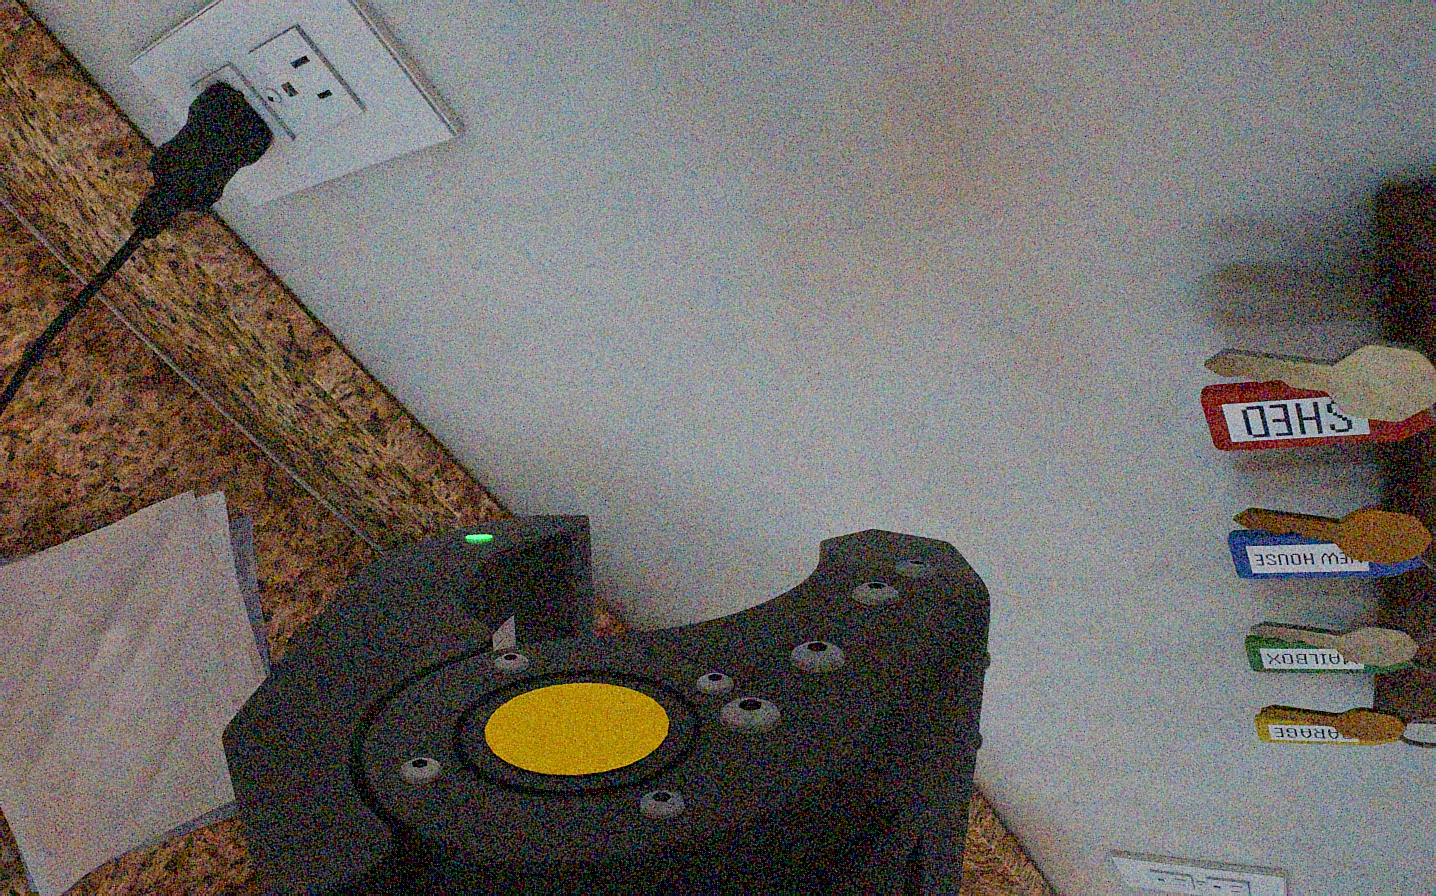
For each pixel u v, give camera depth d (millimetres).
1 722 375
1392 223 188
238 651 482
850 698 106
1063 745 509
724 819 85
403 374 433
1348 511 286
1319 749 417
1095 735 486
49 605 398
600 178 292
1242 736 433
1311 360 201
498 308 366
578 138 281
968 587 139
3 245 389
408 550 152
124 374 440
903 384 320
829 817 93
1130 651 405
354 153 313
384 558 147
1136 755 489
